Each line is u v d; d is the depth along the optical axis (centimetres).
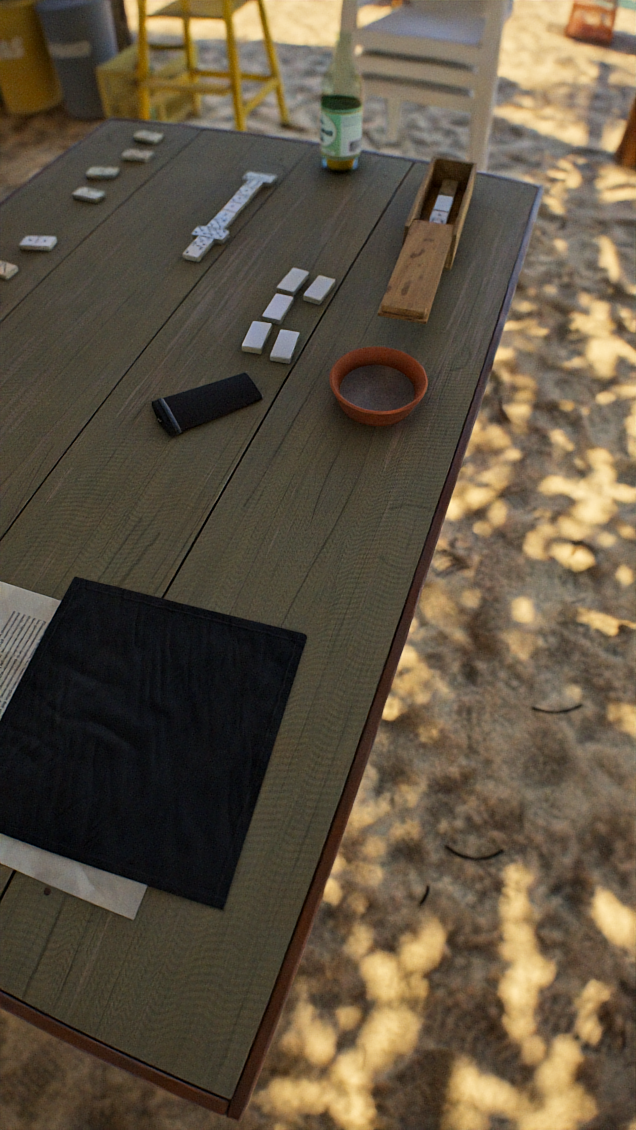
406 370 66.4
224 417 64.8
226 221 83.2
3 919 40.2
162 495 59.4
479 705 125.4
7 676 49.6
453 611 136.8
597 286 200.2
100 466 61.3
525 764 119.0
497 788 116.6
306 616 52.8
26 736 47.0
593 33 340.4
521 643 132.7
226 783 45.4
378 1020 96.4
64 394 66.7
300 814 44.4
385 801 115.4
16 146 258.4
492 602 137.9
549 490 154.7
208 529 57.4
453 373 68.6
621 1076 90.5
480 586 140.3
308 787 45.4
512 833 112.2
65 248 81.8
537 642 132.8
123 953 39.4
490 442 163.2
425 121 266.8
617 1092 89.1
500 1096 89.4
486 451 161.5
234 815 44.2
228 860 42.6
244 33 337.1
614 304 195.0
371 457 62.1
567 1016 96.0
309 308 74.4
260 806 44.7
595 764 118.8
